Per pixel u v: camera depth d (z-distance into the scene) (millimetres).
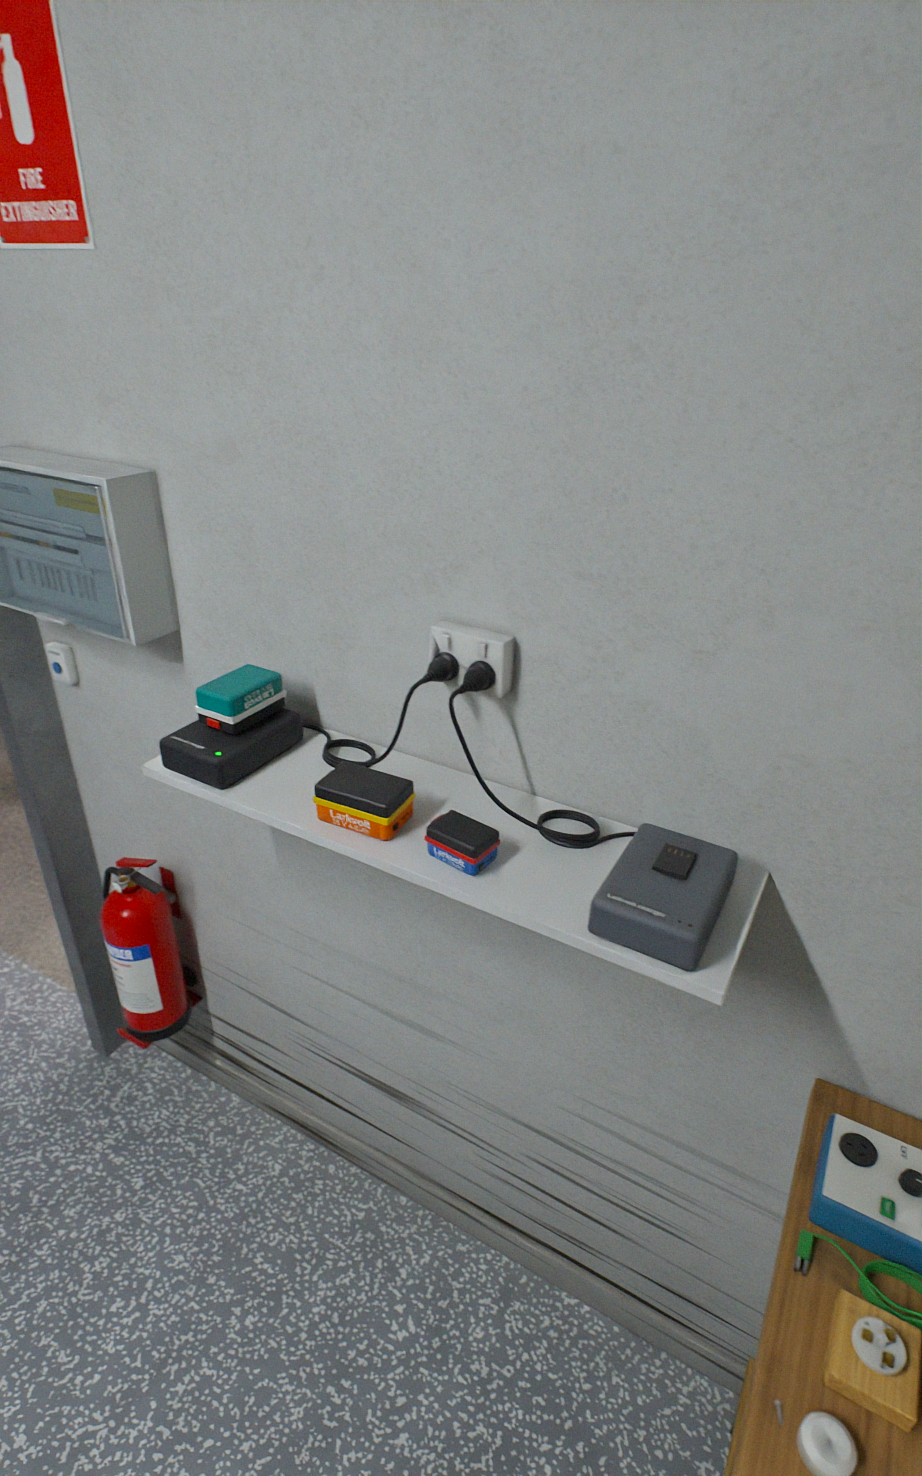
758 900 990
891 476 795
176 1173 1881
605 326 869
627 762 1083
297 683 1340
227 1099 2058
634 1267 1544
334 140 933
